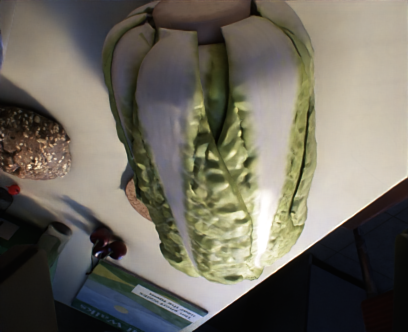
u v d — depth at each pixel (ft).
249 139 0.622
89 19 0.988
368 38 0.821
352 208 1.194
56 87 1.196
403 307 0.283
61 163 1.397
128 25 0.656
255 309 6.248
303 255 5.492
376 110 0.935
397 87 0.879
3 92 1.285
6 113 1.263
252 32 0.579
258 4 0.658
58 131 1.291
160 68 0.580
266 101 0.591
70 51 1.080
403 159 1.012
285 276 5.785
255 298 6.470
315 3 0.802
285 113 0.622
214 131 0.636
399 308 0.290
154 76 0.587
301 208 0.832
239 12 0.612
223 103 0.604
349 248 5.082
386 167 1.046
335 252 5.229
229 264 0.856
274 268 1.565
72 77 1.147
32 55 1.132
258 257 0.898
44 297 0.299
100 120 1.244
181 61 0.573
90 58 1.077
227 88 0.596
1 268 0.256
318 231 1.320
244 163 0.655
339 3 0.789
